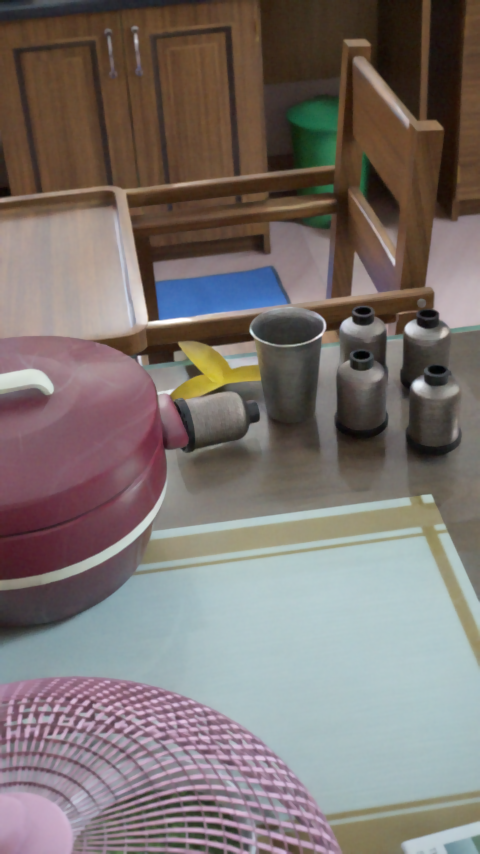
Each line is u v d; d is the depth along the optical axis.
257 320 1.080
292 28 3.192
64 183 2.858
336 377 1.060
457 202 3.136
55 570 0.832
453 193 3.119
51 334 1.275
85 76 2.714
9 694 0.692
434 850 0.700
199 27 2.679
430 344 1.095
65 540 0.821
